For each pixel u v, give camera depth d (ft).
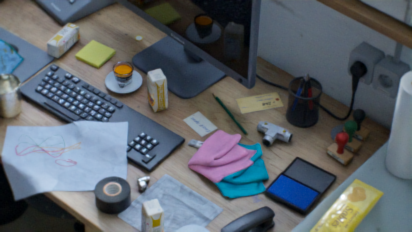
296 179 7.875
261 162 7.999
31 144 8.145
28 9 9.405
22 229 10.680
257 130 8.305
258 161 8.011
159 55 8.924
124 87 8.638
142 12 8.842
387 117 8.426
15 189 8.015
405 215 7.007
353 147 8.139
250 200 7.778
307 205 7.695
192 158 7.989
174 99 8.574
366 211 6.923
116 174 7.932
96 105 8.403
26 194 7.922
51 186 7.825
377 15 6.346
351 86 8.522
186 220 7.604
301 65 8.804
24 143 8.151
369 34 8.080
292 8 8.514
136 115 8.355
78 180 7.877
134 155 8.026
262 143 8.199
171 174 7.953
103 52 8.939
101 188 7.656
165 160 8.060
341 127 8.371
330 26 8.325
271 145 8.210
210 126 8.347
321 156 8.135
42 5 9.395
